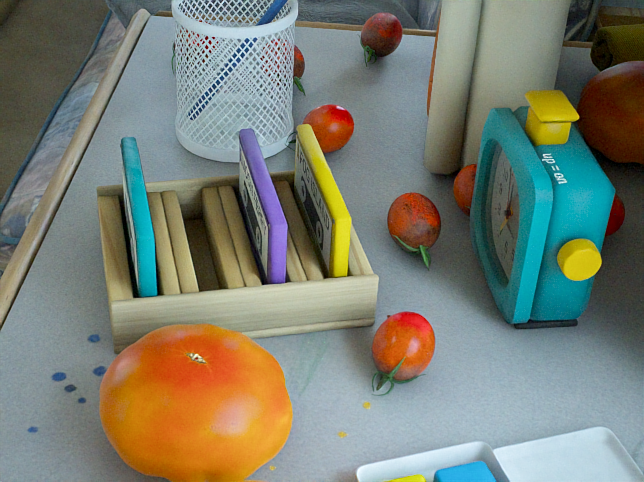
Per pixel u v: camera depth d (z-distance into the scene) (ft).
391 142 2.550
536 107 1.918
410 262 2.175
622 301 2.106
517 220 2.000
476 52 2.241
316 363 1.922
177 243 2.022
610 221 2.196
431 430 1.803
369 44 2.850
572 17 3.448
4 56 8.521
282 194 2.171
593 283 2.148
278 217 1.875
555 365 1.948
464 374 1.917
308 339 1.972
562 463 1.749
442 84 2.277
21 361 1.890
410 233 2.140
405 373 1.844
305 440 1.771
